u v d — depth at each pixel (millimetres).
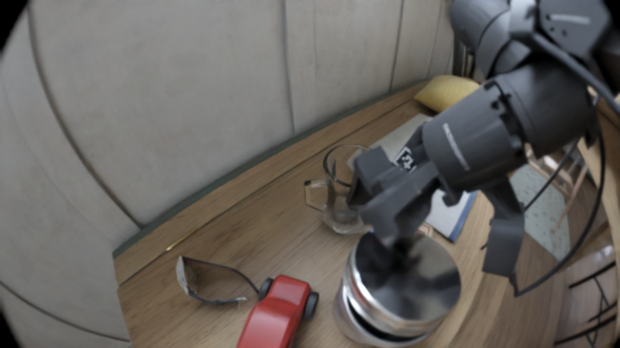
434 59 765
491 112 73
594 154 93
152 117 208
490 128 75
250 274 220
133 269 204
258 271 223
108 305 240
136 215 251
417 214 102
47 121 77
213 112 277
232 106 295
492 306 480
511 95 62
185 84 220
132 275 199
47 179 100
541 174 669
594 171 90
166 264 218
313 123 446
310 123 439
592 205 663
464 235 245
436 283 105
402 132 420
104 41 102
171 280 204
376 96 592
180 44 181
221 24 202
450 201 108
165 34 158
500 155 76
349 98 502
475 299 519
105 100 143
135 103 179
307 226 269
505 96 72
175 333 156
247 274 220
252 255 238
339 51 381
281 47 290
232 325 175
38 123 65
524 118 58
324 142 400
